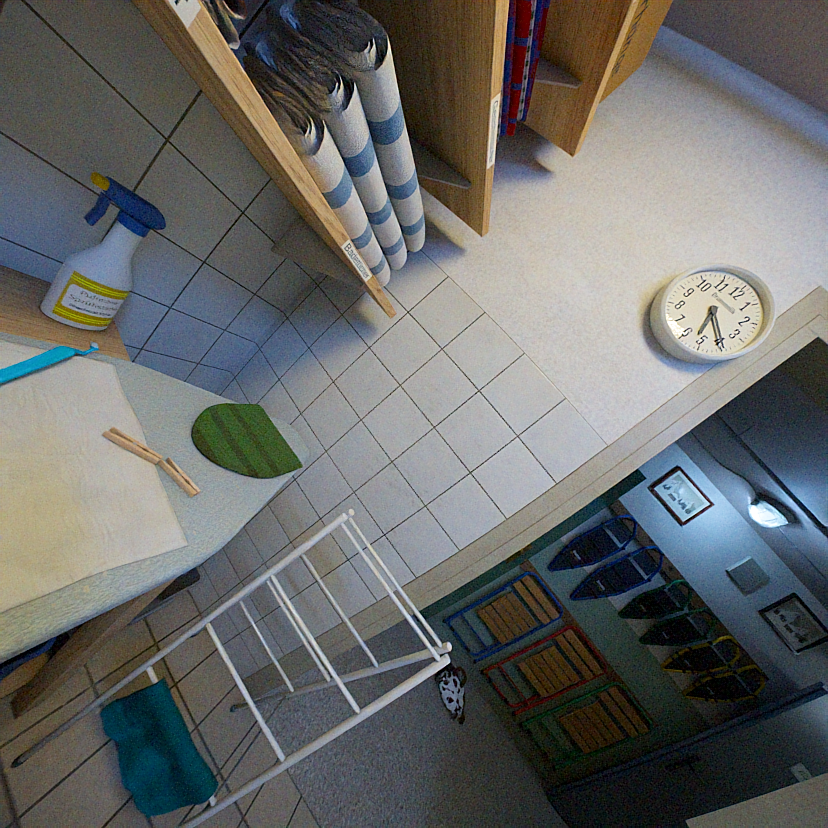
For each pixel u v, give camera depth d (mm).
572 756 1609
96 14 244
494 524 596
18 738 458
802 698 1195
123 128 317
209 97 315
